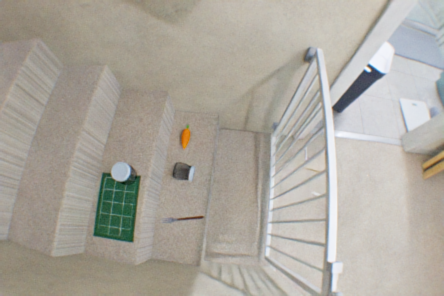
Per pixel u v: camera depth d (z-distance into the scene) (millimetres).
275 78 837
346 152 1299
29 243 592
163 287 567
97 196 839
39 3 518
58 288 380
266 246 1060
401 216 1154
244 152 1301
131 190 847
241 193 1223
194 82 924
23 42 655
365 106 1413
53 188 659
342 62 687
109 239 783
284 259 1100
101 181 858
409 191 1206
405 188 1214
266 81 863
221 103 1071
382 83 1488
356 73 704
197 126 1148
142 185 857
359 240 1119
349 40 589
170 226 984
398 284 1014
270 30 614
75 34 664
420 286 996
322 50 610
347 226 1149
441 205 1164
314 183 1237
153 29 650
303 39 626
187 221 992
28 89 661
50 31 640
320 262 1088
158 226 983
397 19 458
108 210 819
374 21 501
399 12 437
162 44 716
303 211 1185
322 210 1185
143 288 527
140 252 798
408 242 1097
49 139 720
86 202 785
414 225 1130
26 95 656
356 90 1097
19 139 648
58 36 668
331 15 521
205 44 704
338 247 1111
